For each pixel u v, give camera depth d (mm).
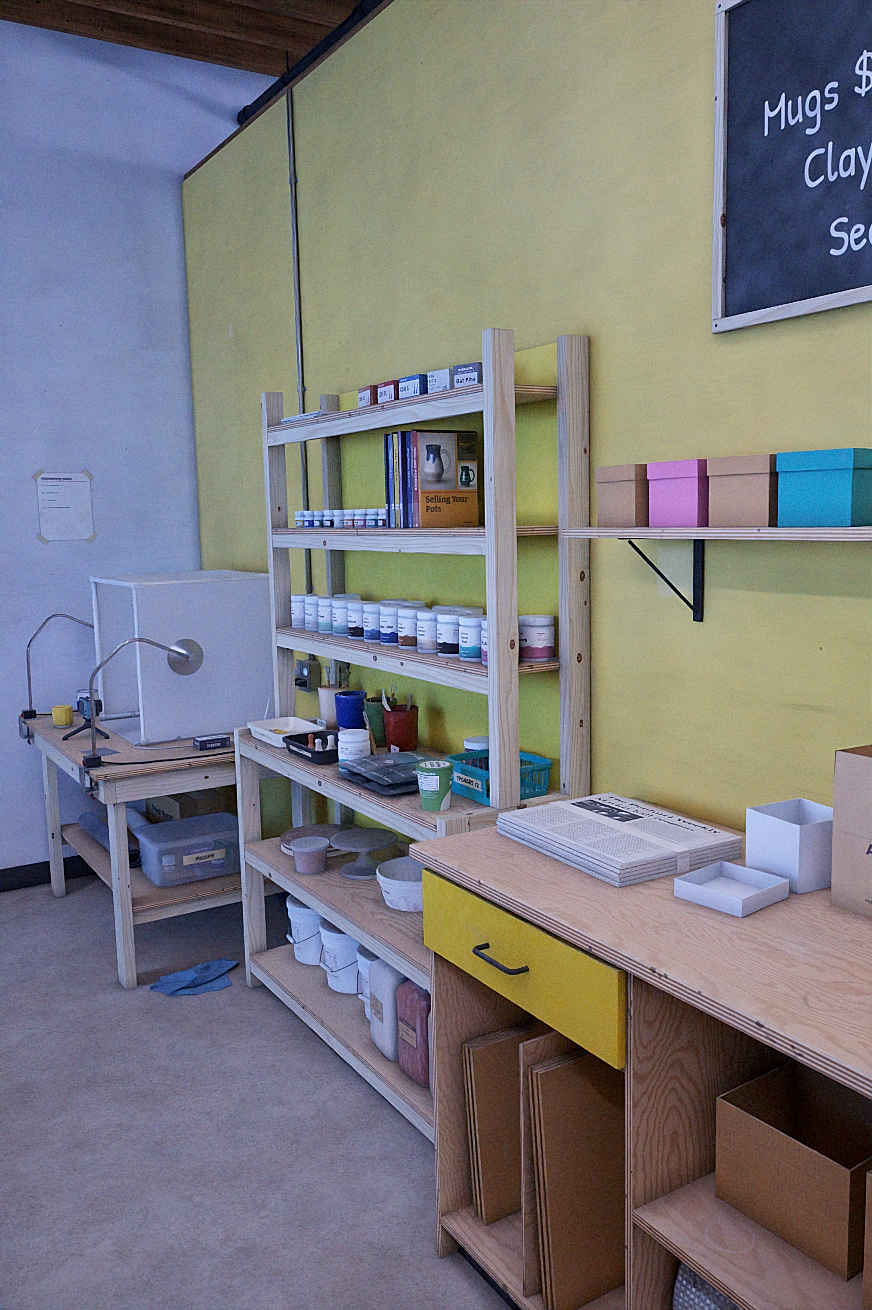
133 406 4598
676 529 1909
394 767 2728
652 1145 1681
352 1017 3059
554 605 2604
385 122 3109
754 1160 1626
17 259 4296
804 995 1431
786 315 1933
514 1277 2037
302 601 3391
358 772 2730
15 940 3988
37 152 4295
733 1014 1404
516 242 2629
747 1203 1647
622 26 2251
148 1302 2128
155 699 3772
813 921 1684
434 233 2940
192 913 4219
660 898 1799
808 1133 1781
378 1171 2535
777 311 1949
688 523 1957
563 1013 1747
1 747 4454
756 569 2073
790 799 2053
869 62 1759
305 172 3579
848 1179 1487
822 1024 1350
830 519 1699
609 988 1639
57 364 4417
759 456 1804
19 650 4453
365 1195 2447
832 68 1819
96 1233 2338
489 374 2306
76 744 3822
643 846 1950
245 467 4271
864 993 1433
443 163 2871
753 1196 1635
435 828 2391
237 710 3939
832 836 1739
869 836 1682
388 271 3171
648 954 1574
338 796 2818
